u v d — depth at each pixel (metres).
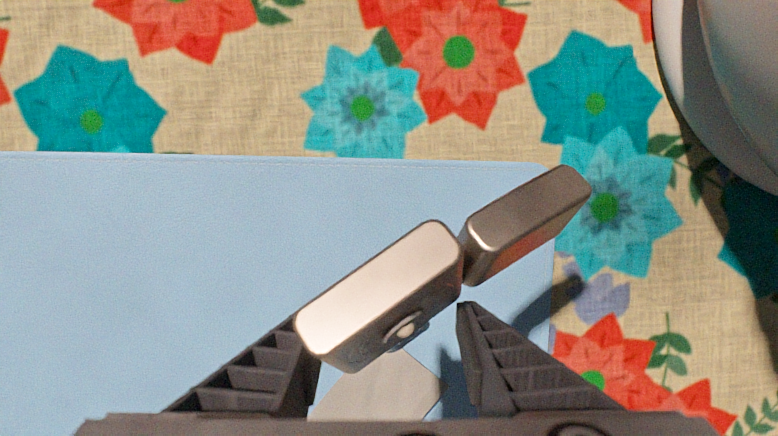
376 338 0.122
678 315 0.283
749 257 0.282
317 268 0.262
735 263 0.282
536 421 0.061
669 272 0.280
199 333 0.262
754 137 0.202
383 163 0.259
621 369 0.285
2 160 0.246
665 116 0.270
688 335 0.285
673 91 0.257
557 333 0.280
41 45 0.245
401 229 0.263
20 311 0.255
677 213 0.277
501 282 0.270
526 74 0.262
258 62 0.253
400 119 0.261
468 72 0.260
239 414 0.083
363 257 0.263
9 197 0.248
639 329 0.283
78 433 0.060
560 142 0.268
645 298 0.281
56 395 0.261
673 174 0.274
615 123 0.269
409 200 0.262
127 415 0.083
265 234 0.259
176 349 0.262
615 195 0.273
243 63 0.252
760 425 0.295
